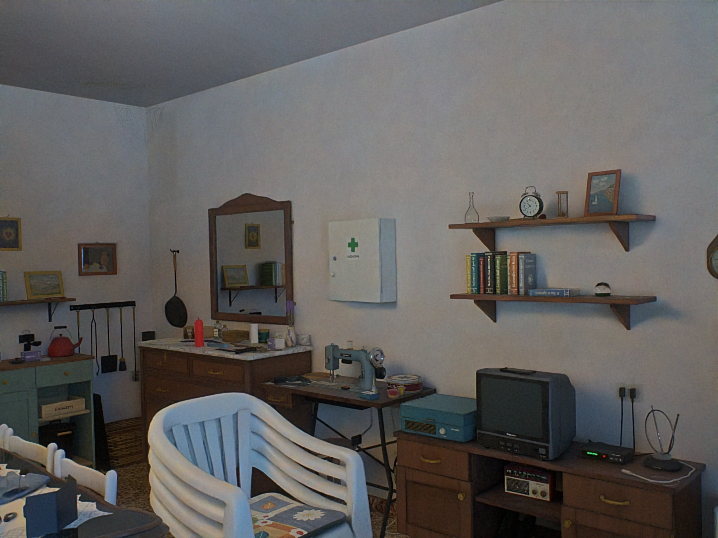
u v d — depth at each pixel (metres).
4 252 4.708
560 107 3.158
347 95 4.041
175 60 4.219
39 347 4.883
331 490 2.271
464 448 3.058
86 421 4.853
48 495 1.715
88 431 4.838
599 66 3.030
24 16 3.410
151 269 5.528
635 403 2.972
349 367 4.101
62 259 5.006
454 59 3.535
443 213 3.611
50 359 4.659
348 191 4.060
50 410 4.616
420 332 3.738
